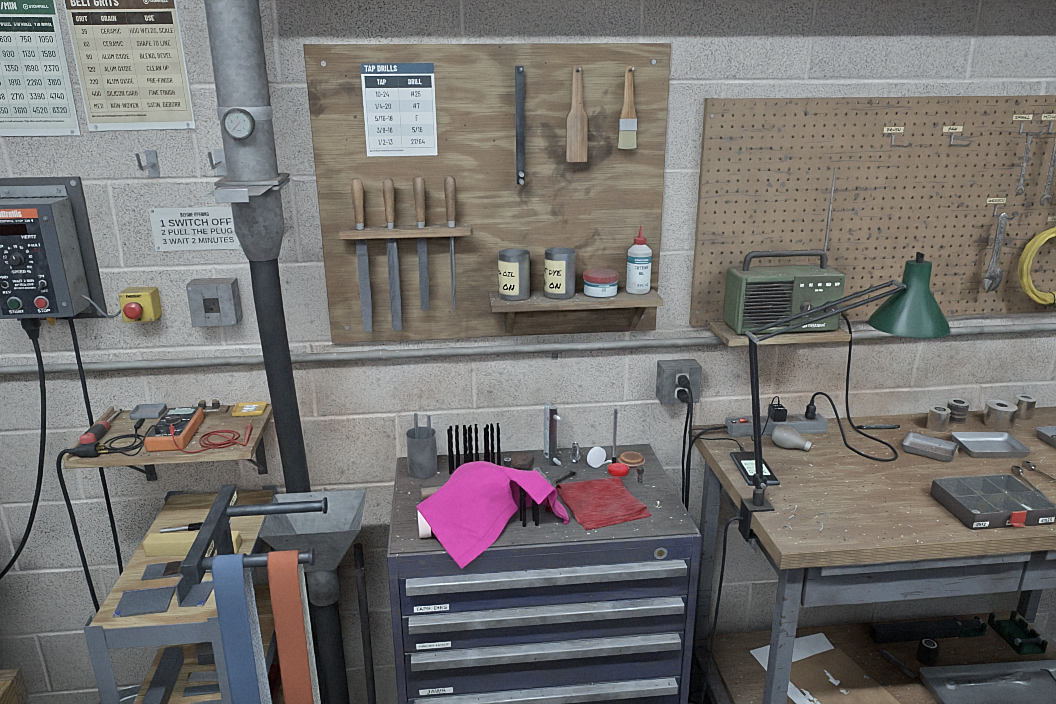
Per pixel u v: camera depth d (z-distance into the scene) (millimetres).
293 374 1967
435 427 2058
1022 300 2088
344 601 2211
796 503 1744
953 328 2092
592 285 1856
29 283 1702
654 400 2103
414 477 1938
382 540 2157
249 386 1965
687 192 1915
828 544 1595
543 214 1876
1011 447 1990
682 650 1806
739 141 1862
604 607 1722
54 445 1963
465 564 1641
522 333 1974
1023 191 1935
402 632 1720
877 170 1923
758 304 1875
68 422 1946
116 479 2012
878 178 1930
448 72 1745
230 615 1352
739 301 1870
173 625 1543
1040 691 2114
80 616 2137
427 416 1915
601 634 1765
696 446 2084
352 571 1890
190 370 1934
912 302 1567
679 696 1859
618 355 2044
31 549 2053
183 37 1681
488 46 1735
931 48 1860
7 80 1670
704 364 2079
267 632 1943
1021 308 2096
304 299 1904
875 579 1657
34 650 2157
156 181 1777
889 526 1655
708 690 2180
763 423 2050
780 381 2121
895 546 1589
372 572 2188
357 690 2322
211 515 1451
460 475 1700
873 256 1999
